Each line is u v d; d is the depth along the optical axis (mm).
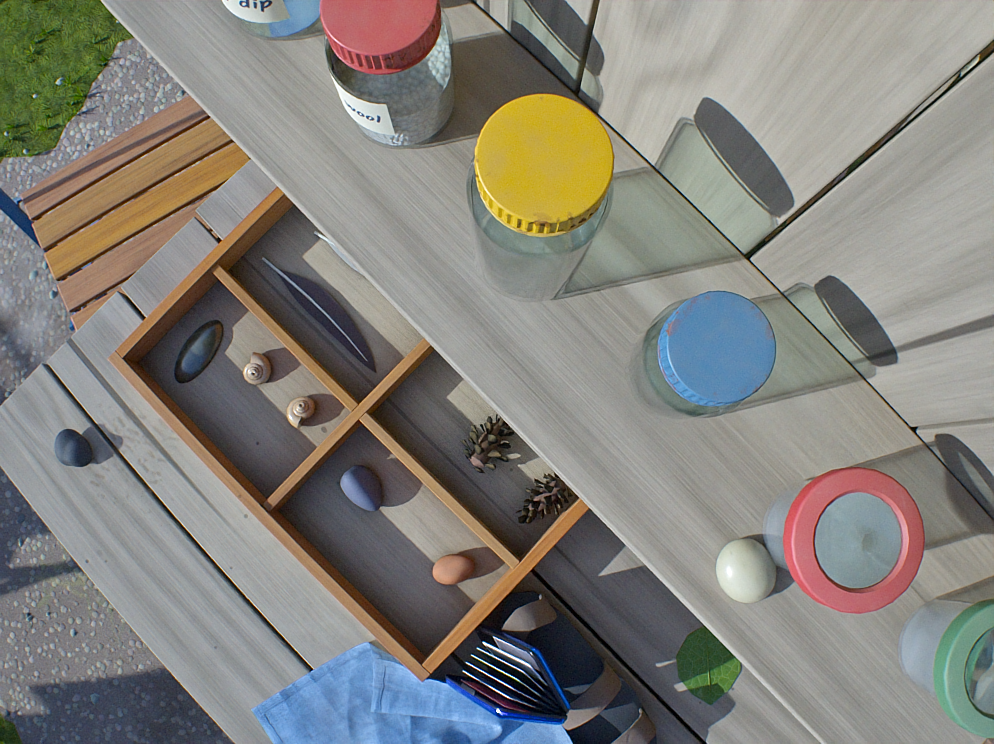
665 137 421
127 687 1485
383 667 739
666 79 374
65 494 766
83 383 781
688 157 418
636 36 364
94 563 758
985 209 263
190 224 803
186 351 768
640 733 702
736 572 418
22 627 1497
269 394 773
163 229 1132
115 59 1654
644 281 450
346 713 741
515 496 763
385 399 772
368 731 733
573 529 767
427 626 747
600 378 443
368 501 741
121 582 756
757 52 303
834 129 301
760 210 400
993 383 338
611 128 462
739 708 746
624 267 451
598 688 686
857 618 427
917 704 421
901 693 421
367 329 782
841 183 327
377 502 746
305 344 780
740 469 437
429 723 738
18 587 1507
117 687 1485
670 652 753
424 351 747
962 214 275
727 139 373
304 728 739
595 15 388
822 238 371
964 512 435
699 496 435
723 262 452
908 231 311
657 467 437
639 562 764
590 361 444
